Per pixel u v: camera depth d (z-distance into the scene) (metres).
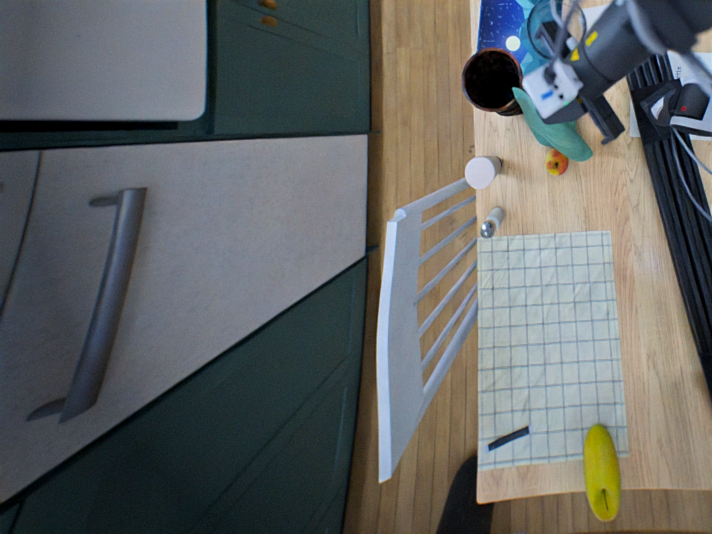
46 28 0.523
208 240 0.692
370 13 1.345
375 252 1.257
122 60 0.576
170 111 0.621
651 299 0.528
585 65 0.202
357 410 1.203
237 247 0.740
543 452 0.508
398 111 1.309
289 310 0.868
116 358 0.598
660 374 0.518
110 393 0.598
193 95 0.650
